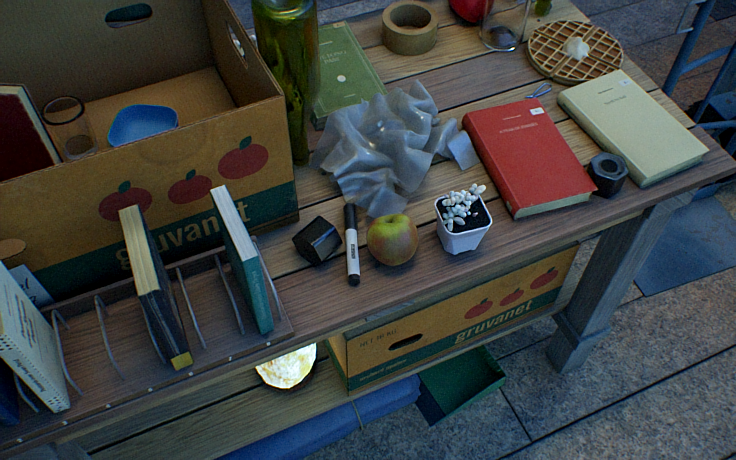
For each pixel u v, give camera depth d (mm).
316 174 1072
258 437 1347
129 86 1162
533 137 1088
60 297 896
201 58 1187
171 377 848
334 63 1189
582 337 1511
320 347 1463
